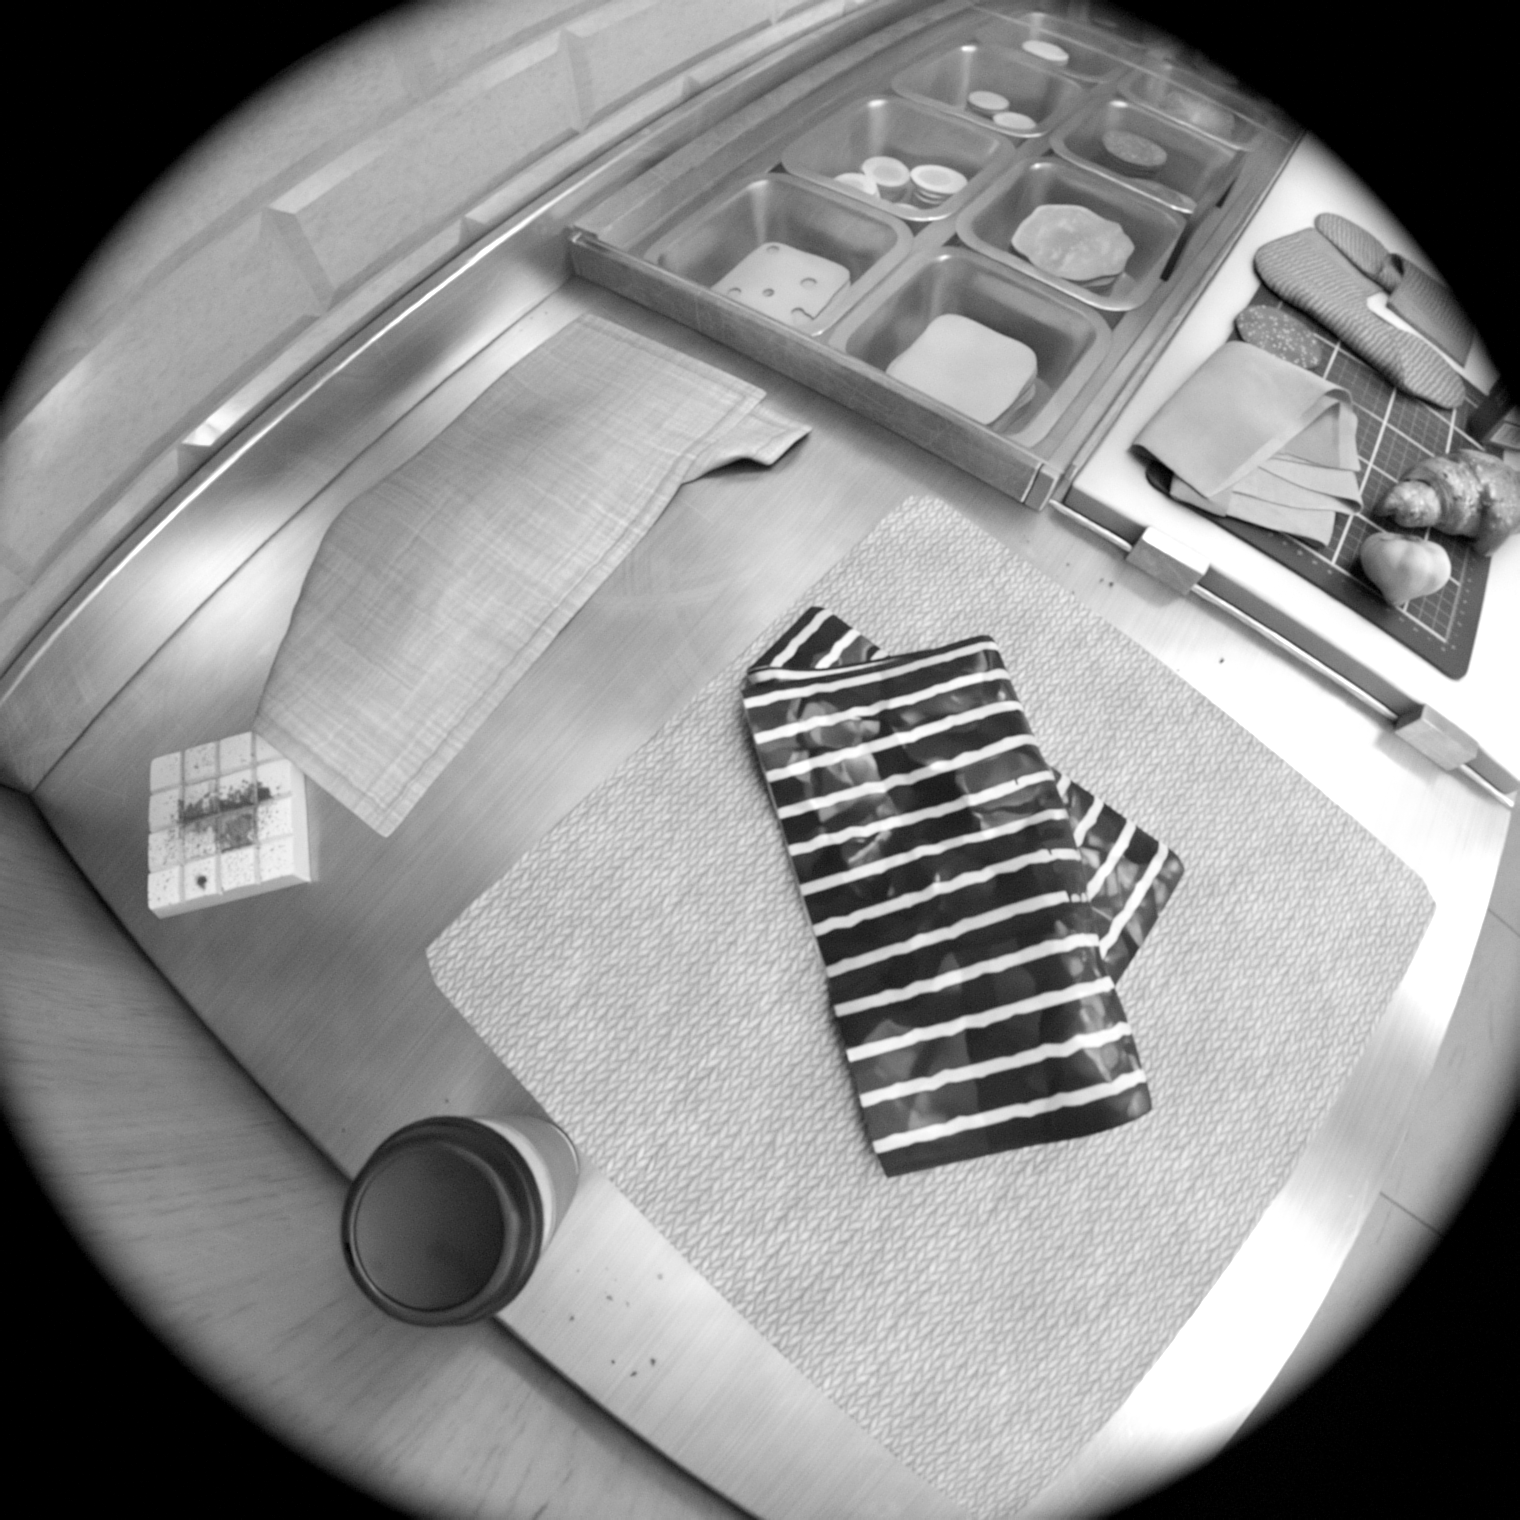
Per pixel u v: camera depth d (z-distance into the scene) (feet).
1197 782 1.181
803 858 1.109
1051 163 1.819
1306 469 1.298
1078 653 1.266
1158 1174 0.978
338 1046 1.064
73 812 1.196
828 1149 1.003
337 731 1.234
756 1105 1.024
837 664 1.255
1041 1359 0.898
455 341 1.482
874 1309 0.929
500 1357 0.892
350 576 1.304
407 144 1.167
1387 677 1.188
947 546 1.345
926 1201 0.976
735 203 1.763
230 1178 0.831
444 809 1.193
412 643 1.273
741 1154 1.002
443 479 1.353
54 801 1.204
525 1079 1.038
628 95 1.481
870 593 1.312
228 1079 1.027
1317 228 1.642
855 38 1.836
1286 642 1.286
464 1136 0.719
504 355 1.550
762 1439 0.879
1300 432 1.323
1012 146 1.847
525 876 1.142
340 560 1.307
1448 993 1.058
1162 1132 0.998
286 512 1.386
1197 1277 0.926
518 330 1.578
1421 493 1.204
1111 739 1.209
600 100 1.430
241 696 1.271
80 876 1.180
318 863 1.163
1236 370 1.333
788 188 1.781
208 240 1.002
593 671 1.276
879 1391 0.891
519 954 1.100
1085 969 0.947
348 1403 0.630
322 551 1.315
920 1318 0.923
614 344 1.542
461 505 1.343
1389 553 1.142
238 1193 0.817
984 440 1.325
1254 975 1.072
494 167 1.346
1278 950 1.084
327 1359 0.672
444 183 1.283
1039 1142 0.905
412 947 1.116
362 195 1.167
